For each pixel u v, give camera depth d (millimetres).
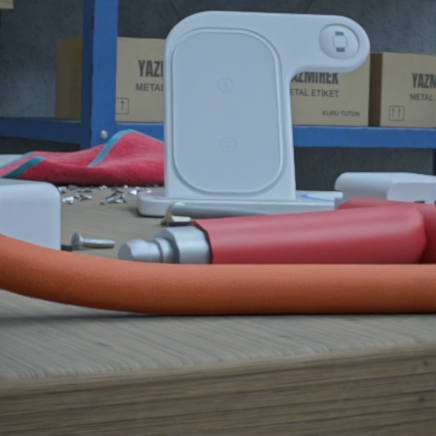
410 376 349
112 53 1719
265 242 433
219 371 319
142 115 1844
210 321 371
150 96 1848
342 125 2021
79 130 1754
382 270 388
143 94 1842
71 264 363
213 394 318
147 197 706
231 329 359
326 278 383
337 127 1920
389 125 2072
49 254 361
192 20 754
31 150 2158
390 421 347
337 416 338
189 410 315
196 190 711
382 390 345
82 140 1738
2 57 2116
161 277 372
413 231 474
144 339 341
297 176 2431
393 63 2065
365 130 1944
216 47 748
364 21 2477
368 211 470
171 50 745
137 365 309
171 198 691
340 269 386
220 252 422
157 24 2254
